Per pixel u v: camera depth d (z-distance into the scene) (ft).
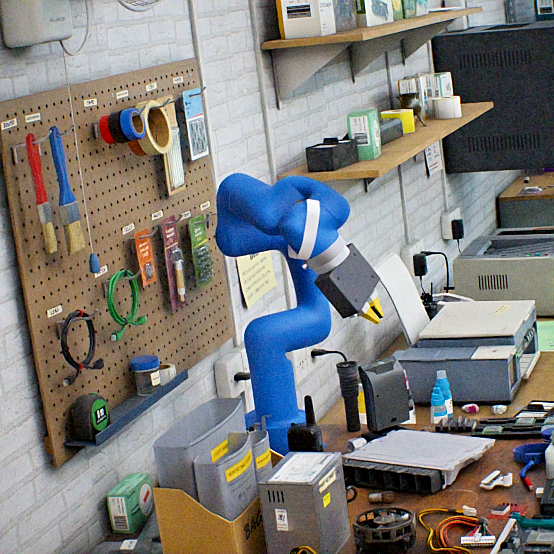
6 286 6.846
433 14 12.888
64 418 7.191
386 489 7.875
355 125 10.775
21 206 6.875
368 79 13.056
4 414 6.766
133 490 7.649
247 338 8.433
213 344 9.112
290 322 8.467
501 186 18.966
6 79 6.907
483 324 11.503
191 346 8.777
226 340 9.323
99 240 7.660
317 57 10.482
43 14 6.783
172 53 8.856
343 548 7.103
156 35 8.634
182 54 9.005
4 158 6.741
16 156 6.810
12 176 6.801
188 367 8.719
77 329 7.376
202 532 6.906
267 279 10.266
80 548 7.415
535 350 12.083
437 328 11.523
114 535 7.607
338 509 7.098
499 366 10.884
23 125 6.917
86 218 7.526
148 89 8.325
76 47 7.628
